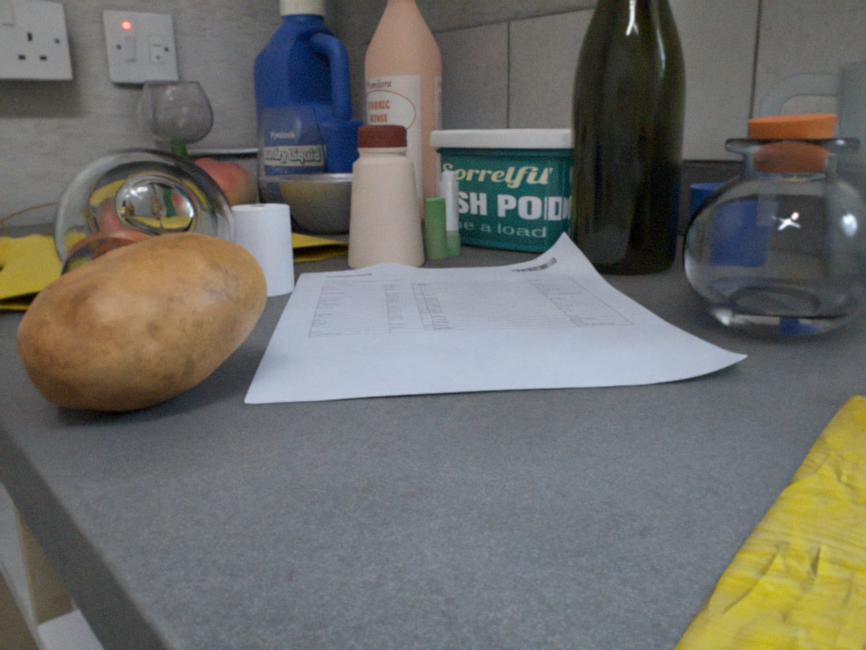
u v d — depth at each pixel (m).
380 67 0.831
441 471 0.242
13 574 0.696
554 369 0.336
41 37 0.840
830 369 0.334
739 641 0.159
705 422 0.278
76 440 0.270
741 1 0.647
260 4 1.041
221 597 0.178
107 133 0.943
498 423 0.280
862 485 0.226
